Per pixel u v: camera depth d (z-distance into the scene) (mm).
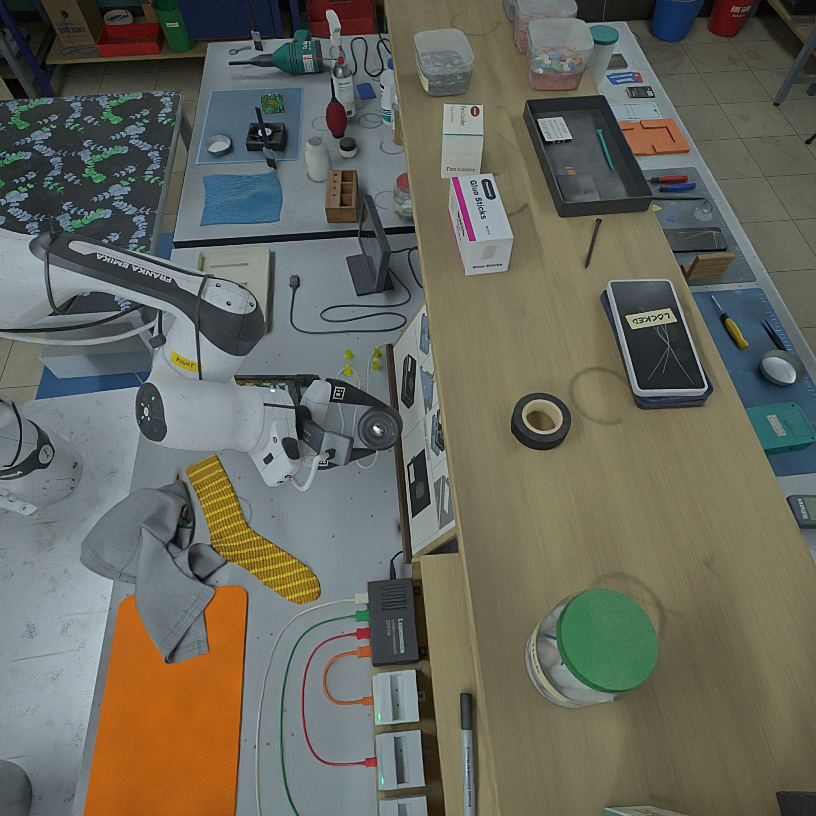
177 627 868
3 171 1526
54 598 1061
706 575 473
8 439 1004
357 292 1221
